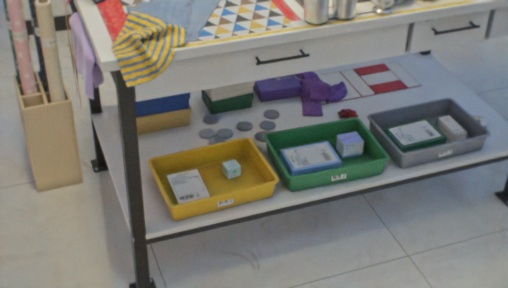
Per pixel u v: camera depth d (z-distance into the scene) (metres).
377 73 2.946
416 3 2.061
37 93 2.573
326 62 2.052
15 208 2.622
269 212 2.306
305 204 2.344
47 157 2.627
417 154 2.424
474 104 2.780
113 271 2.383
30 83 2.554
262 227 2.568
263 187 2.270
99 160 2.797
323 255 2.462
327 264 2.428
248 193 2.261
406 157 2.412
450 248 2.500
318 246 2.496
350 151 2.475
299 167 2.374
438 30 2.132
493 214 2.646
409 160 2.428
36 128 2.547
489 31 2.214
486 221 2.615
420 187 2.764
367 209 2.656
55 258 2.425
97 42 1.839
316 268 2.412
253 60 1.962
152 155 2.482
